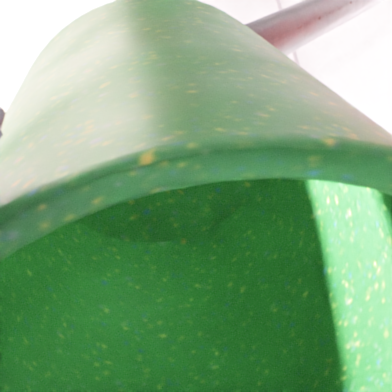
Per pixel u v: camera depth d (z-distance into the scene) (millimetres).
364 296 160
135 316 184
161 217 200
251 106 105
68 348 170
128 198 88
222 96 109
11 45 310
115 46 143
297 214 184
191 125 99
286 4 1039
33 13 304
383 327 154
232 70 122
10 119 139
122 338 179
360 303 161
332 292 168
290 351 169
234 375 171
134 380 171
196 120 100
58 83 136
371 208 157
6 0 306
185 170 86
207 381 172
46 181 96
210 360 175
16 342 160
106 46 144
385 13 1010
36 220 87
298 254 180
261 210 195
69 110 118
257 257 188
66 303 178
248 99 108
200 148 85
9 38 309
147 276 193
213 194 198
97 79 127
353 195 163
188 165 86
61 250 188
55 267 183
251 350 174
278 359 170
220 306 185
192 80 117
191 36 142
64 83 134
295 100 111
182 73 120
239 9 1056
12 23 307
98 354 173
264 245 189
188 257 197
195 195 198
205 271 193
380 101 1035
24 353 160
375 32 1018
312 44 1041
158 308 187
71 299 180
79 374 167
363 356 156
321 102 115
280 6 1041
